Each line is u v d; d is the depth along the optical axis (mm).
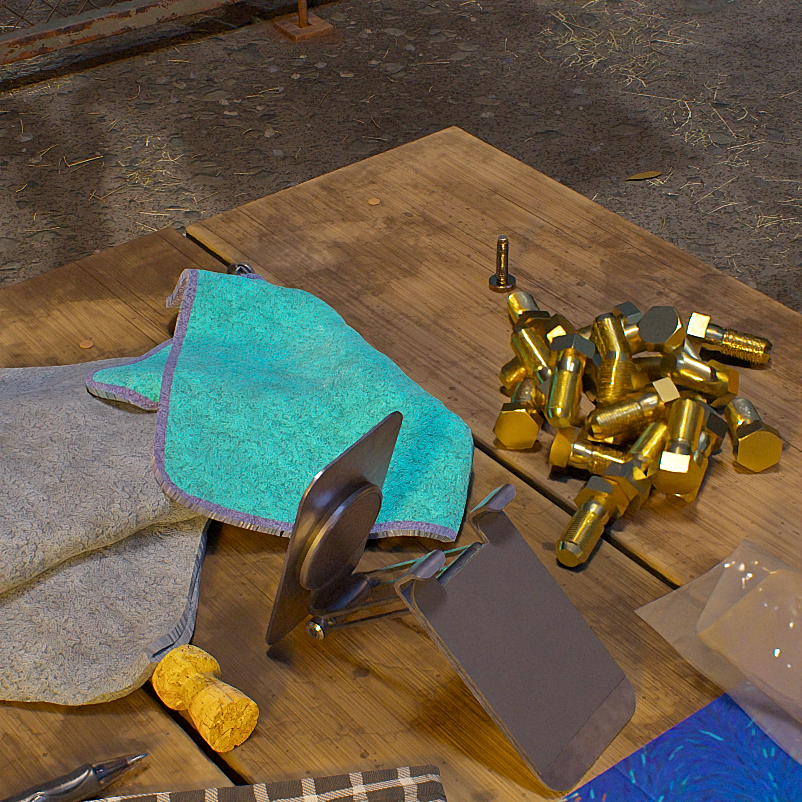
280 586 640
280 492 723
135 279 898
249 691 654
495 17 3188
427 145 1014
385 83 2969
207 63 3048
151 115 2885
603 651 640
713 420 741
